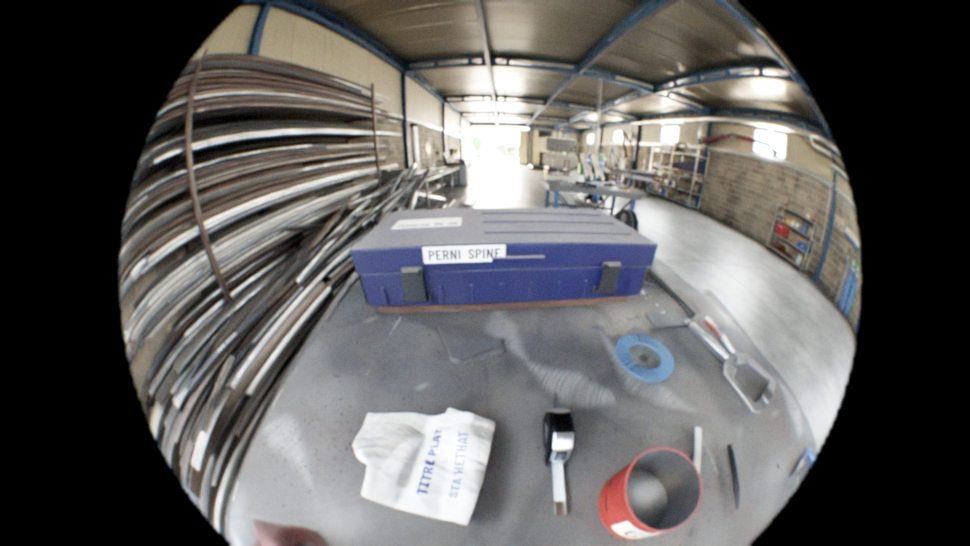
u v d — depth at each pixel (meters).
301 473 0.199
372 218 3.268
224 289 1.435
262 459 0.192
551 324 0.499
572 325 0.494
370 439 0.251
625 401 0.323
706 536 0.098
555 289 0.482
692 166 7.722
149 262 0.563
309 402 0.303
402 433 0.269
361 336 0.455
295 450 0.226
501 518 0.191
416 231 0.483
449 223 0.529
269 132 1.721
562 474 0.231
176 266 0.976
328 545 0.125
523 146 24.084
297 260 2.188
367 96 3.608
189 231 1.042
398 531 0.167
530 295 0.481
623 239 0.458
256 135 1.551
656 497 0.180
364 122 4.547
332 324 0.481
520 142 23.877
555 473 0.233
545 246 0.432
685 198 8.329
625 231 0.499
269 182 1.973
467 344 0.432
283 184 2.229
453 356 0.405
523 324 0.500
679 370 0.360
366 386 0.349
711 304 0.539
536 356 0.421
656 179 10.339
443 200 6.439
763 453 0.157
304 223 2.668
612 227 0.531
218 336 1.151
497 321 0.509
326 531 0.141
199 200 1.069
